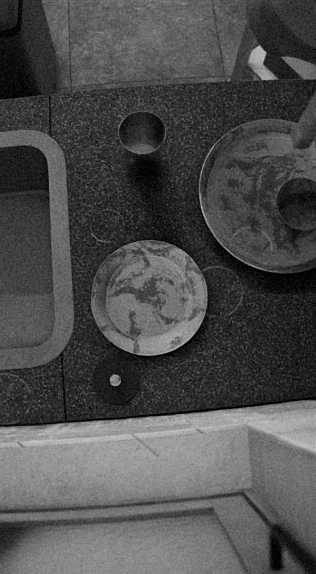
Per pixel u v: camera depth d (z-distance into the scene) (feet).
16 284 3.578
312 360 2.869
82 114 3.104
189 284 2.919
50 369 2.843
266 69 5.351
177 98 3.130
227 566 1.171
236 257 2.883
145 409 2.813
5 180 3.489
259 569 1.064
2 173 3.385
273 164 3.057
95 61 6.130
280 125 3.058
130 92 3.133
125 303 2.904
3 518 1.711
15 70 4.508
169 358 2.862
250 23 1.815
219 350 2.873
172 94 3.135
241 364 2.861
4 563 1.293
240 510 1.600
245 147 3.073
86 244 2.965
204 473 1.878
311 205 3.004
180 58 6.151
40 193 3.692
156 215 2.999
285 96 3.146
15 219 3.657
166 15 6.263
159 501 1.815
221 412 2.618
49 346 2.857
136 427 2.190
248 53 5.174
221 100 3.132
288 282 2.943
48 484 1.863
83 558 1.319
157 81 6.089
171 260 2.937
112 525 1.647
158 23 6.240
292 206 3.001
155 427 2.112
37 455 1.881
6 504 1.847
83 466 1.877
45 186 3.609
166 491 1.865
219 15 6.276
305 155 3.071
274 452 1.484
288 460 1.330
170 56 6.154
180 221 2.995
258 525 1.408
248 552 1.188
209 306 2.913
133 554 1.329
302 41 1.707
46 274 3.593
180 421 2.304
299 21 1.637
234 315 2.907
